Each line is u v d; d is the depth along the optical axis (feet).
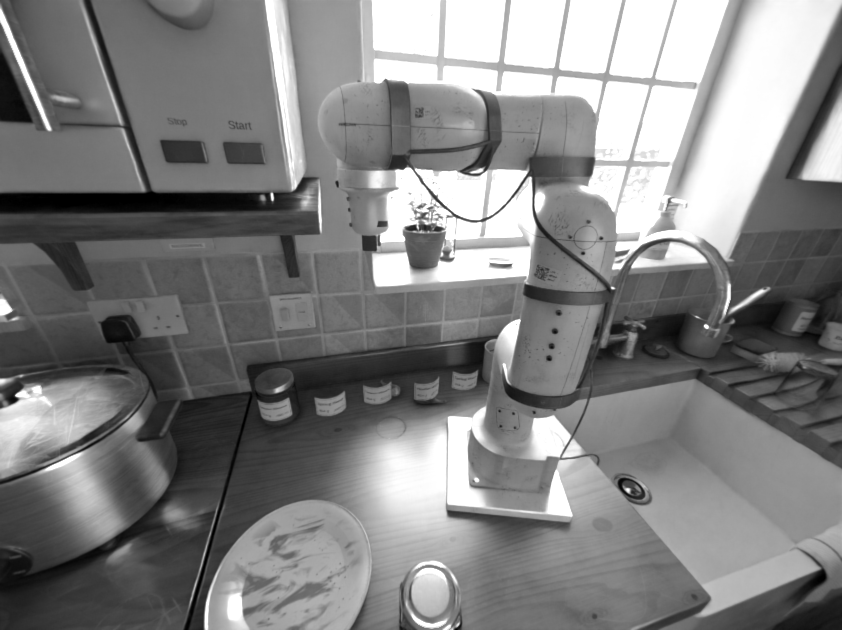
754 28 3.022
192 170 0.904
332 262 2.332
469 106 1.024
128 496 1.574
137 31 0.764
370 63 2.545
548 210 1.040
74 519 1.425
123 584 1.450
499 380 1.687
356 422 2.332
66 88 0.775
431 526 1.704
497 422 1.768
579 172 1.197
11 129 0.780
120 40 0.764
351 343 2.655
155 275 2.077
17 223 0.834
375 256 3.093
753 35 3.033
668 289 3.340
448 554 1.589
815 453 2.387
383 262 2.937
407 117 1.012
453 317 2.805
